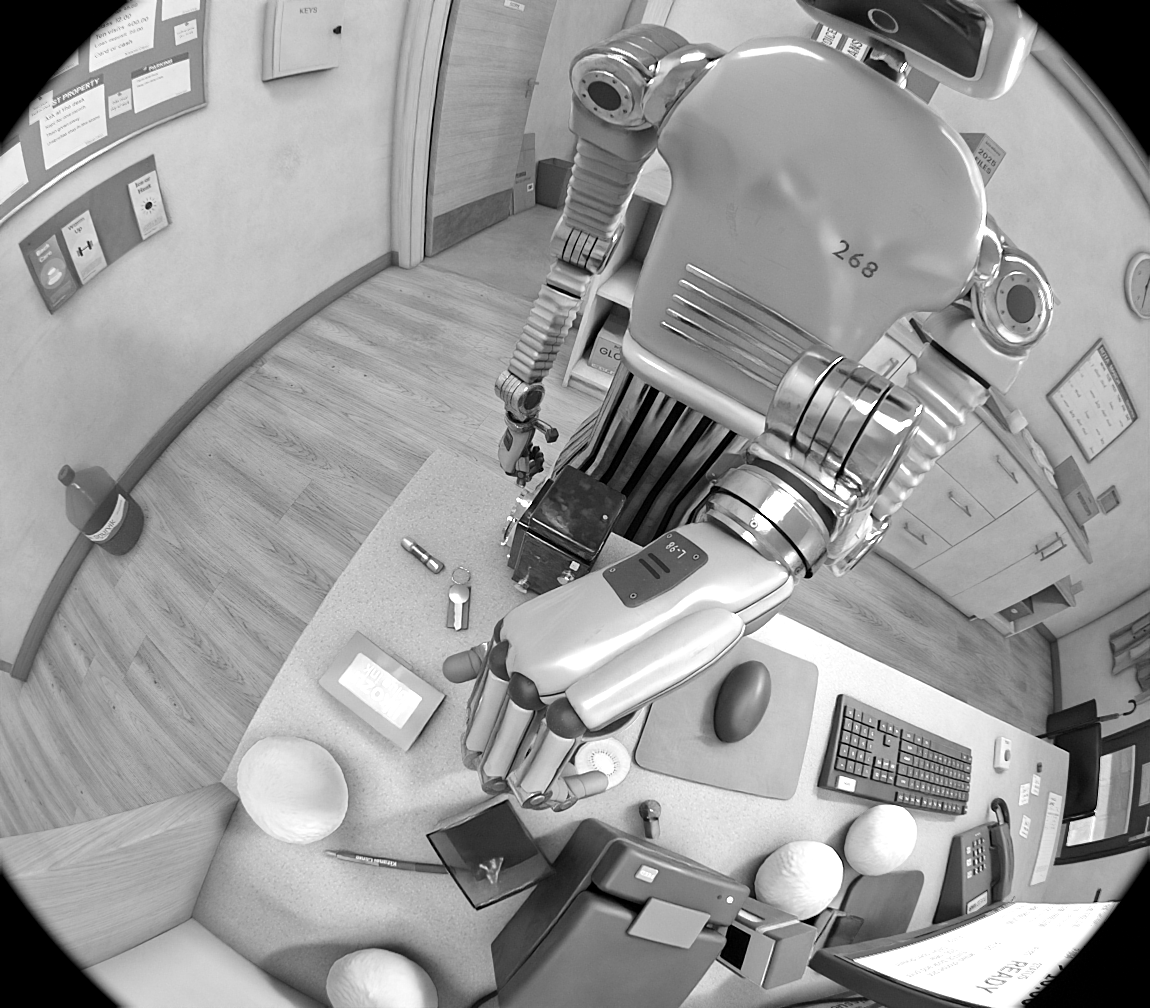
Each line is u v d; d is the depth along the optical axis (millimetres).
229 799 237
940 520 1278
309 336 1544
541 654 154
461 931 241
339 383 1444
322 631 369
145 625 807
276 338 1465
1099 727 479
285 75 572
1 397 300
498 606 431
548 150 2593
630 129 264
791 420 175
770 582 152
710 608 152
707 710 413
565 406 1623
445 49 970
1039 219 502
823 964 158
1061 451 1019
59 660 581
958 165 122
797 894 241
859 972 121
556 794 154
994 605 1407
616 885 212
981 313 198
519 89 1556
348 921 216
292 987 137
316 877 234
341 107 929
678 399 419
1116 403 638
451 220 1975
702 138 206
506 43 1159
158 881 111
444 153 1517
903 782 374
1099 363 628
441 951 222
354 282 1754
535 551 362
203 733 735
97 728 562
